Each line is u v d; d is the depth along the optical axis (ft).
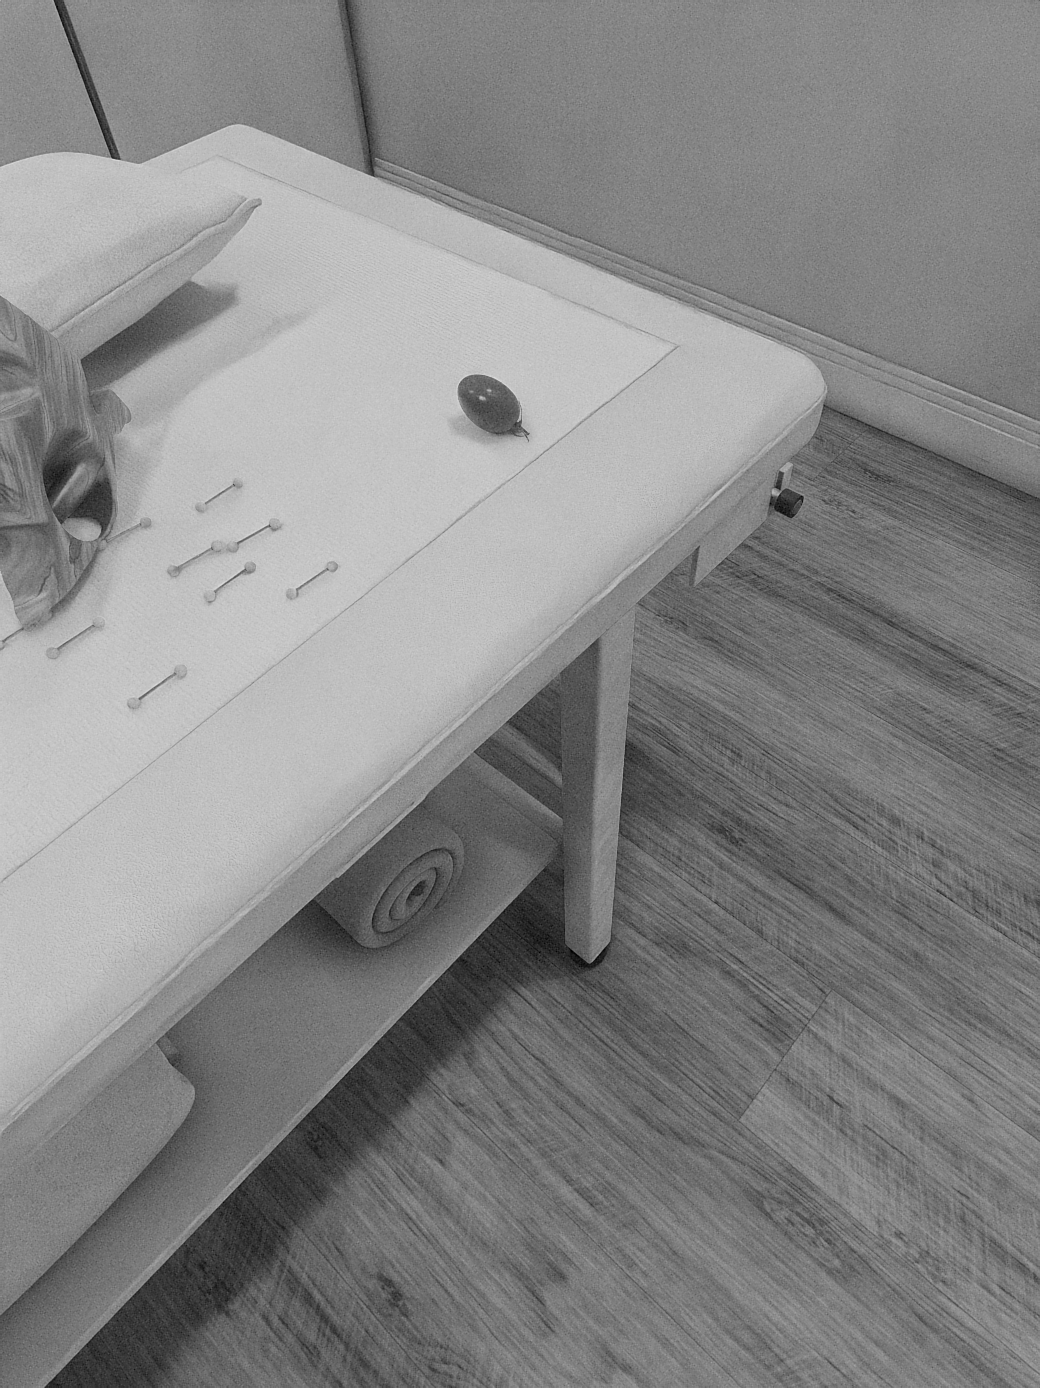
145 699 1.532
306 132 6.640
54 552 1.600
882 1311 2.952
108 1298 2.334
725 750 4.249
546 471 1.841
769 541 5.051
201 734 1.486
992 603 4.721
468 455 1.879
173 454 1.917
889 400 5.422
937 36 4.201
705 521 1.918
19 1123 1.233
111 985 1.274
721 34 4.844
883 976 3.596
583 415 1.943
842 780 4.130
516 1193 3.193
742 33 4.769
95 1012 1.262
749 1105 3.334
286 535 1.757
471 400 1.847
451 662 1.568
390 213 2.508
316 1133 3.334
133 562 1.729
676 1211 3.142
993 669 4.469
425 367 2.069
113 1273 2.366
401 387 2.027
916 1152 3.222
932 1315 2.940
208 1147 2.536
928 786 4.095
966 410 5.157
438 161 6.768
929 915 3.737
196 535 1.767
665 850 3.957
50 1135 1.473
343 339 2.148
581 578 1.701
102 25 5.350
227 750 1.466
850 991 3.566
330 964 2.835
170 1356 2.953
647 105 5.375
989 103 4.225
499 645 1.608
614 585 1.744
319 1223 3.162
